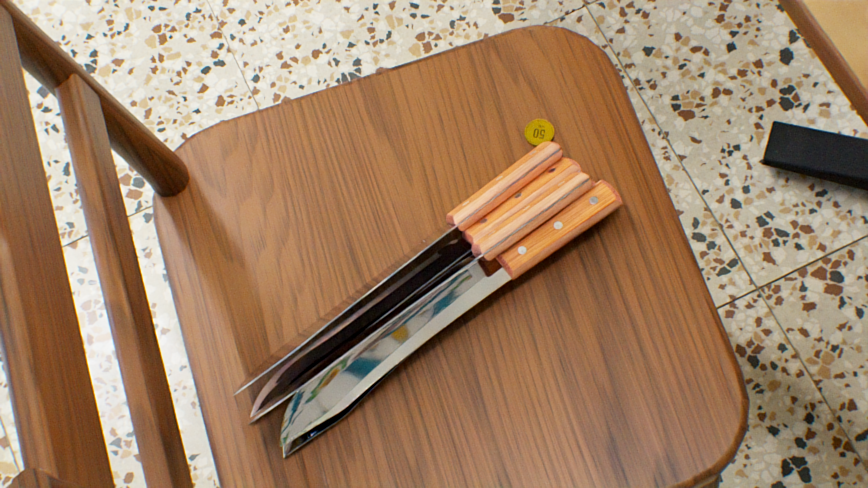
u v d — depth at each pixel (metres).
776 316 1.603
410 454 1.118
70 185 1.745
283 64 1.780
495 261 1.146
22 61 1.013
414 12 1.791
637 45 1.745
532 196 1.165
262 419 1.139
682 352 1.128
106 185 1.023
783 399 1.567
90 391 0.864
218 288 1.184
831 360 1.578
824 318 1.597
